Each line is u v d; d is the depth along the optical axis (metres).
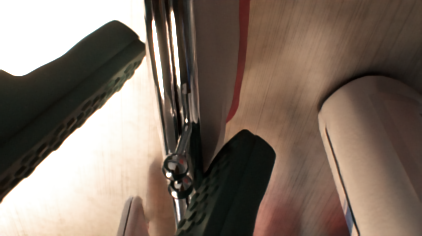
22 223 0.284
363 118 0.169
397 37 0.178
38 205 0.269
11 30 0.179
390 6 0.168
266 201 0.262
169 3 0.064
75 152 0.233
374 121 0.164
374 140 0.158
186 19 0.066
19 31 0.179
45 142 0.065
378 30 0.176
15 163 0.057
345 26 0.175
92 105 0.078
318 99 0.203
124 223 0.214
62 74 0.070
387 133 0.156
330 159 0.180
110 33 0.085
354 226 0.147
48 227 0.287
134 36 0.089
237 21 0.118
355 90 0.183
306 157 0.232
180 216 0.104
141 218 0.233
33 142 0.060
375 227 0.137
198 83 0.078
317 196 0.257
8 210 0.274
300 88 0.198
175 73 0.073
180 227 0.084
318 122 0.214
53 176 0.248
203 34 0.078
